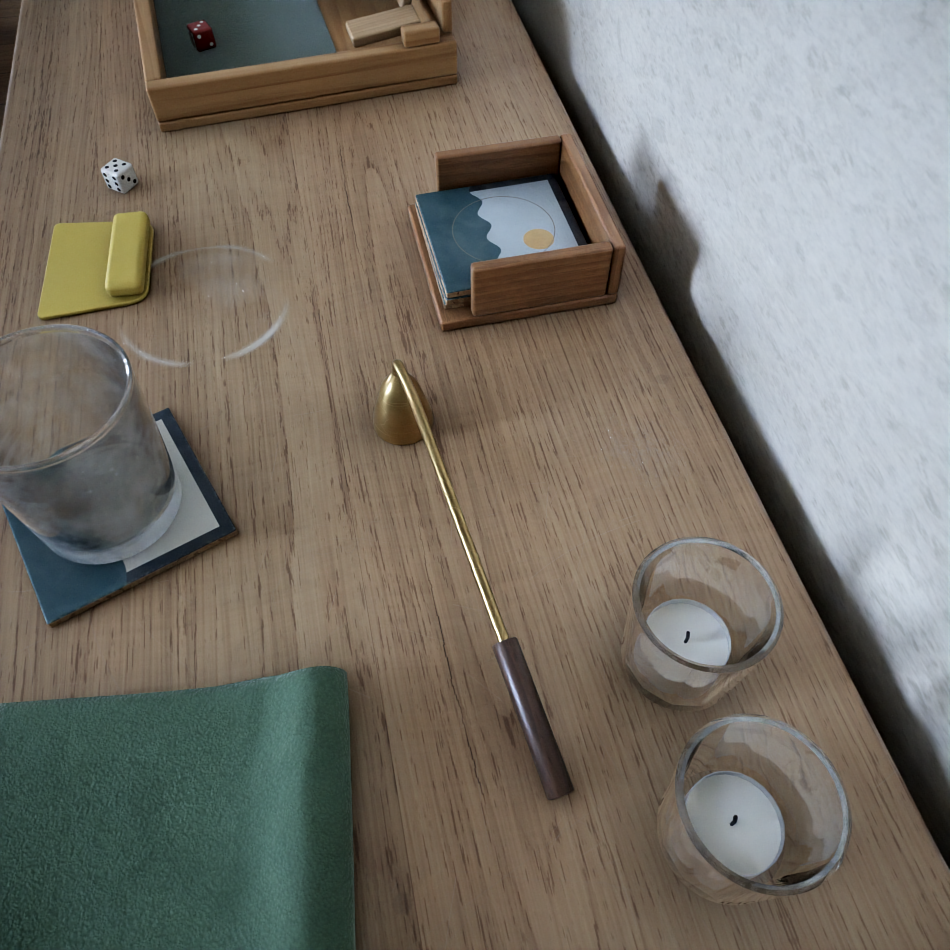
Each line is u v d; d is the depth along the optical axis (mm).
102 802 332
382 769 350
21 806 330
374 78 624
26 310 507
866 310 351
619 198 615
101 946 304
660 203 542
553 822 338
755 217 426
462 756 353
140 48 615
